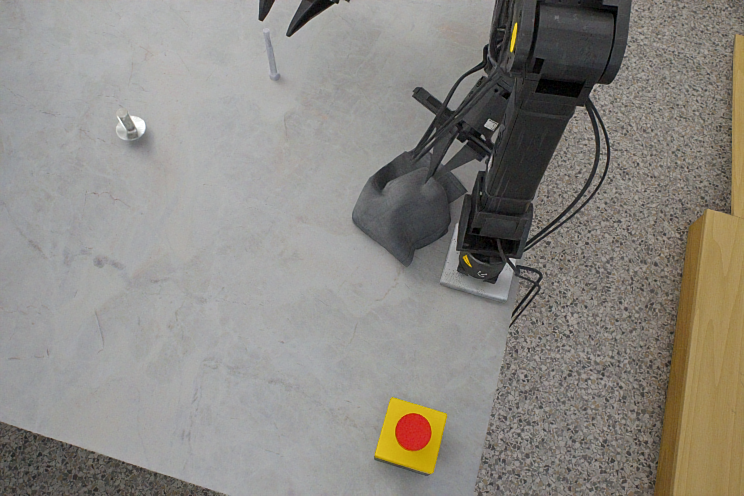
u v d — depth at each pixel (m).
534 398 1.549
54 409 0.765
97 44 0.986
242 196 0.887
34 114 0.931
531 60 0.510
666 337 1.620
